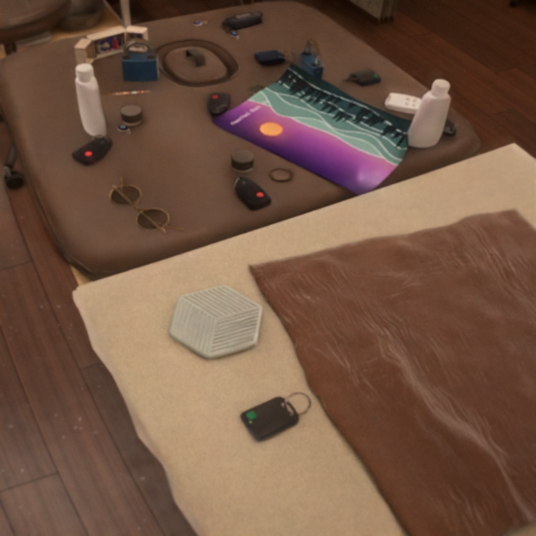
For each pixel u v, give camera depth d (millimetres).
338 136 963
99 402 1123
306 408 602
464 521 502
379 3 2249
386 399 607
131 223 795
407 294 721
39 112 967
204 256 755
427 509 513
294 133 961
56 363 1181
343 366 636
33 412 1090
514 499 504
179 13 2380
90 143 893
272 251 768
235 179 855
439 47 2304
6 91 1014
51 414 1091
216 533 493
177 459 549
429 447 565
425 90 1092
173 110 991
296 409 600
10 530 899
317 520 507
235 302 689
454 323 689
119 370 622
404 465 550
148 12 2374
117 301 691
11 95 1003
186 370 626
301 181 880
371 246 777
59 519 929
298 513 512
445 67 2189
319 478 540
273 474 542
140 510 960
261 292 709
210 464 548
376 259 761
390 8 2278
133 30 1096
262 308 698
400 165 925
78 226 784
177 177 867
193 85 1053
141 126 952
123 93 1016
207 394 606
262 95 1034
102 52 1112
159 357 637
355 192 868
